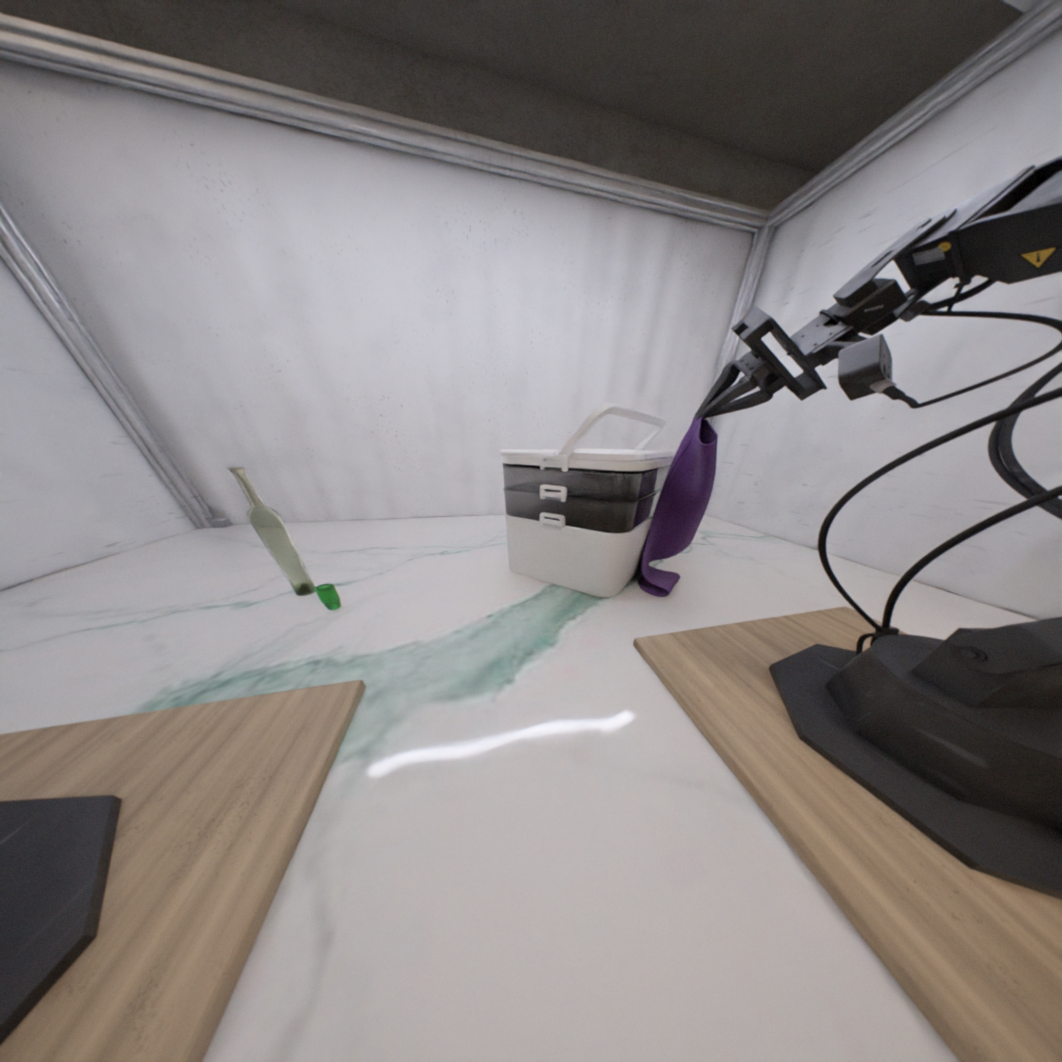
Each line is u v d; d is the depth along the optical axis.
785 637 0.349
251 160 0.503
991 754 0.169
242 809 0.178
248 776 0.195
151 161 0.480
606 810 0.192
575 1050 0.116
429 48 0.775
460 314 0.677
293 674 0.296
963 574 0.484
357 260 0.593
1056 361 0.386
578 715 0.258
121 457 0.613
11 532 0.464
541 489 0.405
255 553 0.602
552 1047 0.116
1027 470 0.418
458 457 0.842
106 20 0.666
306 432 0.723
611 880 0.161
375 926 0.144
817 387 0.337
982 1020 0.116
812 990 0.129
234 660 0.313
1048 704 0.181
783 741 0.225
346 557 0.591
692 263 0.724
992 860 0.157
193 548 0.622
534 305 0.698
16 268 0.487
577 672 0.306
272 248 0.562
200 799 0.182
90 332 0.565
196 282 0.558
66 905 0.136
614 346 0.780
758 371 0.309
